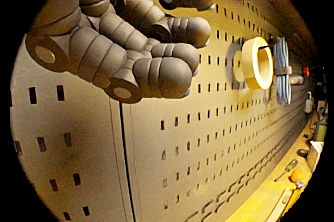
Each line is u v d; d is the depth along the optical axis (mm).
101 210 167
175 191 240
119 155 174
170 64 60
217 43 255
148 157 199
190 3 87
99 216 166
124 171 180
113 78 59
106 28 72
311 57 1078
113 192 174
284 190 468
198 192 279
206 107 258
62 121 135
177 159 232
